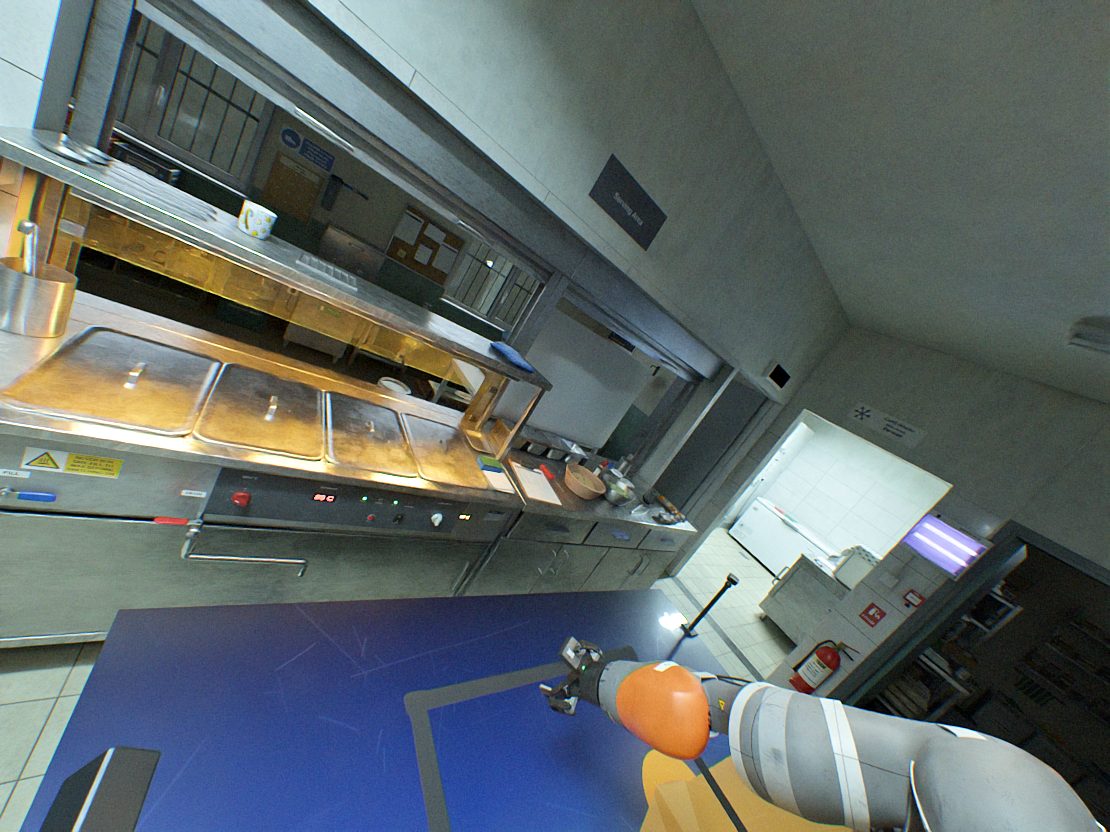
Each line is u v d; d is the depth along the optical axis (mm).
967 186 1540
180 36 1076
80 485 920
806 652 3000
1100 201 1305
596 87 1495
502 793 761
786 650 3978
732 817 995
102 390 985
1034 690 4351
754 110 1821
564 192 1639
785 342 3069
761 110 1796
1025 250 1658
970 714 4349
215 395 1198
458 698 875
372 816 633
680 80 1635
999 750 396
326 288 1167
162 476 993
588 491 2079
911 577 2702
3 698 1048
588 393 3087
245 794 578
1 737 994
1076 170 1261
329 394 1588
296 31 1121
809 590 4040
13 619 997
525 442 2194
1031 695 4359
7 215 991
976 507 2575
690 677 648
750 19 1431
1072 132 1172
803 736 484
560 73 1414
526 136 1465
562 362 2788
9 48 878
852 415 3222
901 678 3551
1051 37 1009
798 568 4177
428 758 744
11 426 796
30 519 909
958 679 3342
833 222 2249
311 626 835
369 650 859
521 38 1309
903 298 2556
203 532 1117
